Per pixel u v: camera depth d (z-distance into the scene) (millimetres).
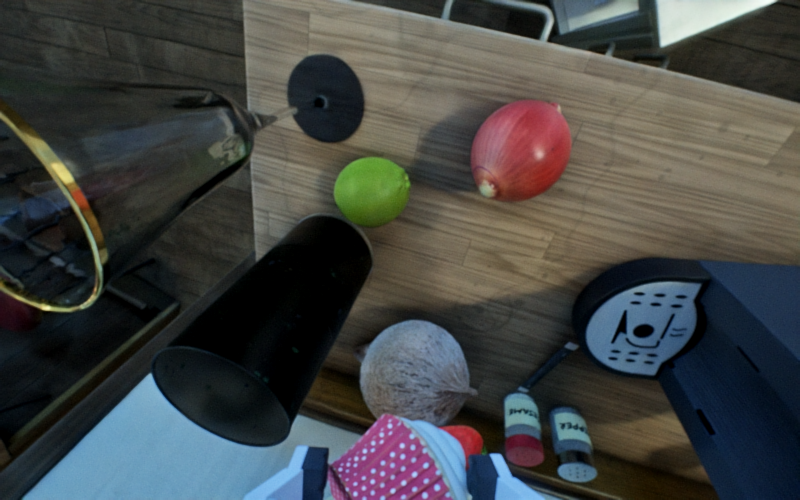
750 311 234
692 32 354
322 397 453
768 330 218
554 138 217
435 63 264
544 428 459
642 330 341
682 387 298
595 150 271
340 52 275
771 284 259
